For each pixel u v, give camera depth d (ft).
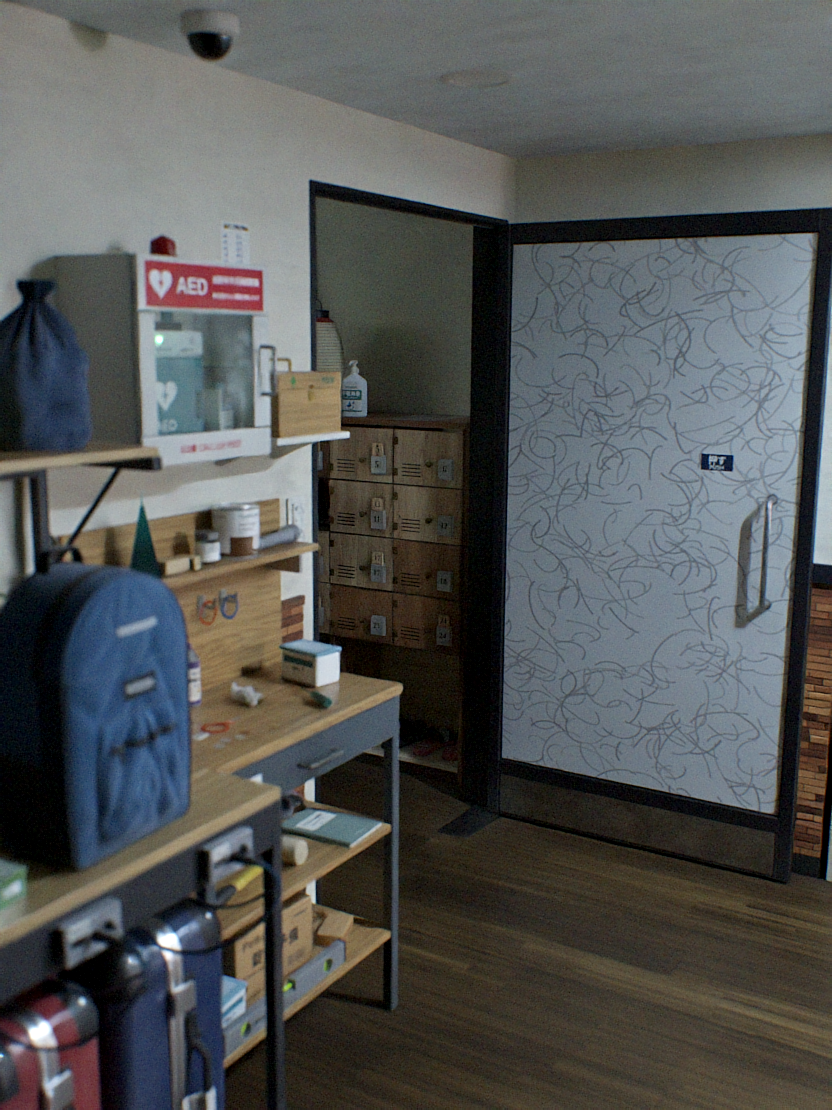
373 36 7.600
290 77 8.796
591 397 12.195
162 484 8.416
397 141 10.572
